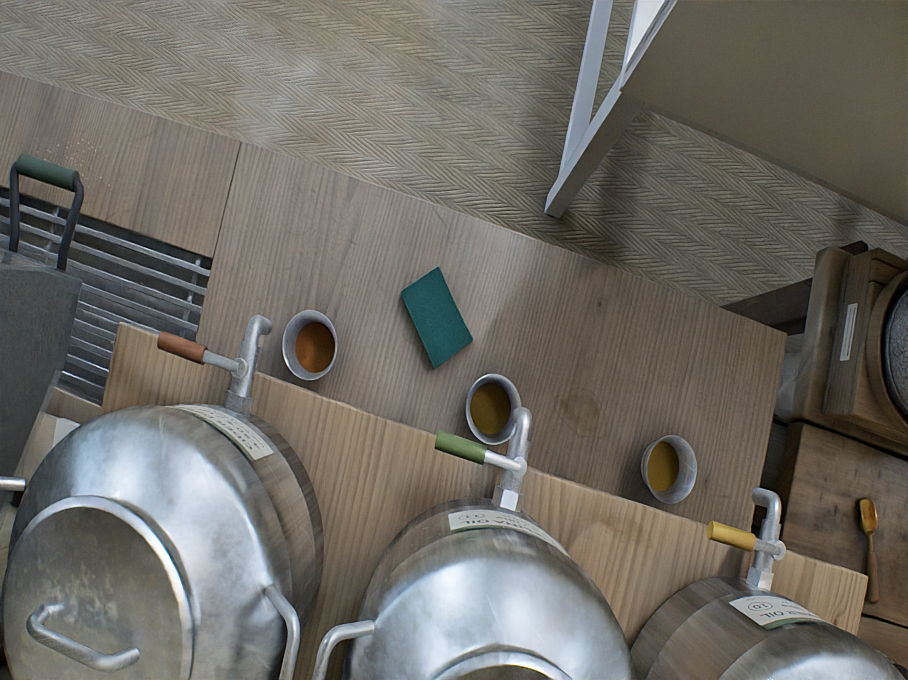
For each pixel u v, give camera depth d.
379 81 1.970
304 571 0.599
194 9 1.980
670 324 1.097
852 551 1.150
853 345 1.094
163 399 0.730
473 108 1.967
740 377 1.094
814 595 0.722
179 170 1.106
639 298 1.099
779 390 1.584
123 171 1.106
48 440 1.061
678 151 1.964
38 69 1.971
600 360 1.094
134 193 1.105
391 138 1.962
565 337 1.096
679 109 1.071
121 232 1.217
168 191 1.105
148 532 0.430
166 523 0.461
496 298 1.098
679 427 1.090
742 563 0.724
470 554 0.498
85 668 0.420
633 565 0.724
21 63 1.972
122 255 1.215
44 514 0.429
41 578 0.423
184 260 1.215
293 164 1.107
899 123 0.845
